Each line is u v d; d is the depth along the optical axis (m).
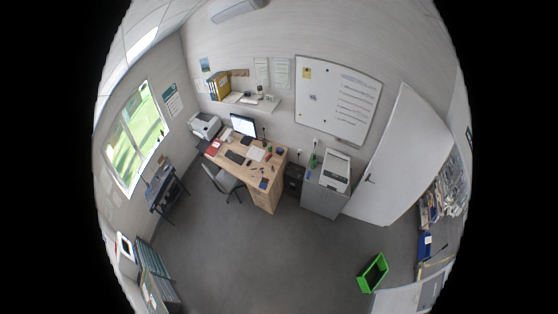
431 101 0.511
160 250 1.461
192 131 2.481
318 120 1.530
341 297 1.248
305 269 1.625
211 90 1.657
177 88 1.948
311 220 2.092
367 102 1.077
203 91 2.246
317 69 1.162
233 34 1.257
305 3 0.789
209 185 2.561
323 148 1.768
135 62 0.629
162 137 1.861
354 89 1.083
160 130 1.766
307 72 1.232
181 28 1.343
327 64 1.080
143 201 1.358
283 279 1.554
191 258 1.598
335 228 1.957
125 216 0.708
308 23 0.912
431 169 0.664
